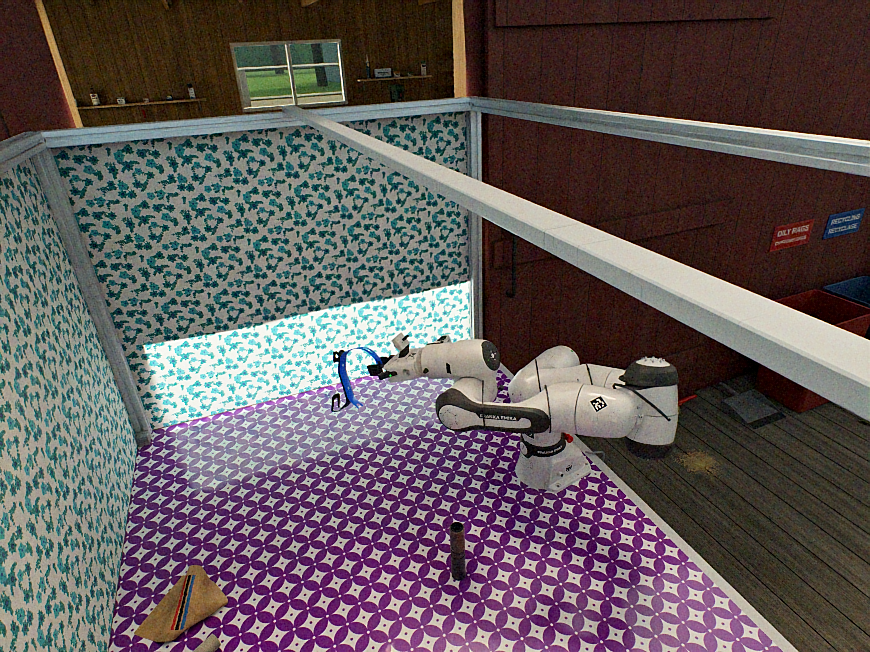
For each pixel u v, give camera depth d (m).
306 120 1.234
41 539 0.961
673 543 1.328
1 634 0.777
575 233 0.385
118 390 1.677
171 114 6.540
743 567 2.053
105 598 1.194
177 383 1.796
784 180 2.667
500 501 1.475
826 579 1.993
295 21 6.650
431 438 1.729
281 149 1.625
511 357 2.369
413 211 1.875
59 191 1.417
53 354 1.214
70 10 5.791
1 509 0.852
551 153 2.027
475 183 0.544
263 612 1.209
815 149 0.783
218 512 1.484
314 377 1.991
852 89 2.592
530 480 1.516
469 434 1.739
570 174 2.099
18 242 1.160
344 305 1.919
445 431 1.758
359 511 1.465
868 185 2.947
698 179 2.371
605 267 0.339
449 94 7.772
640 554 1.303
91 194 1.481
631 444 1.135
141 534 1.426
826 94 2.538
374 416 1.848
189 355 1.773
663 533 1.356
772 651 1.084
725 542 2.158
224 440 1.766
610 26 1.910
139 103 6.236
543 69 1.878
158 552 1.371
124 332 1.664
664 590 1.215
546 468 1.481
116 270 1.584
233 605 1.228
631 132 1.115
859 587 1.958
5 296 1.038
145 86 6.325
